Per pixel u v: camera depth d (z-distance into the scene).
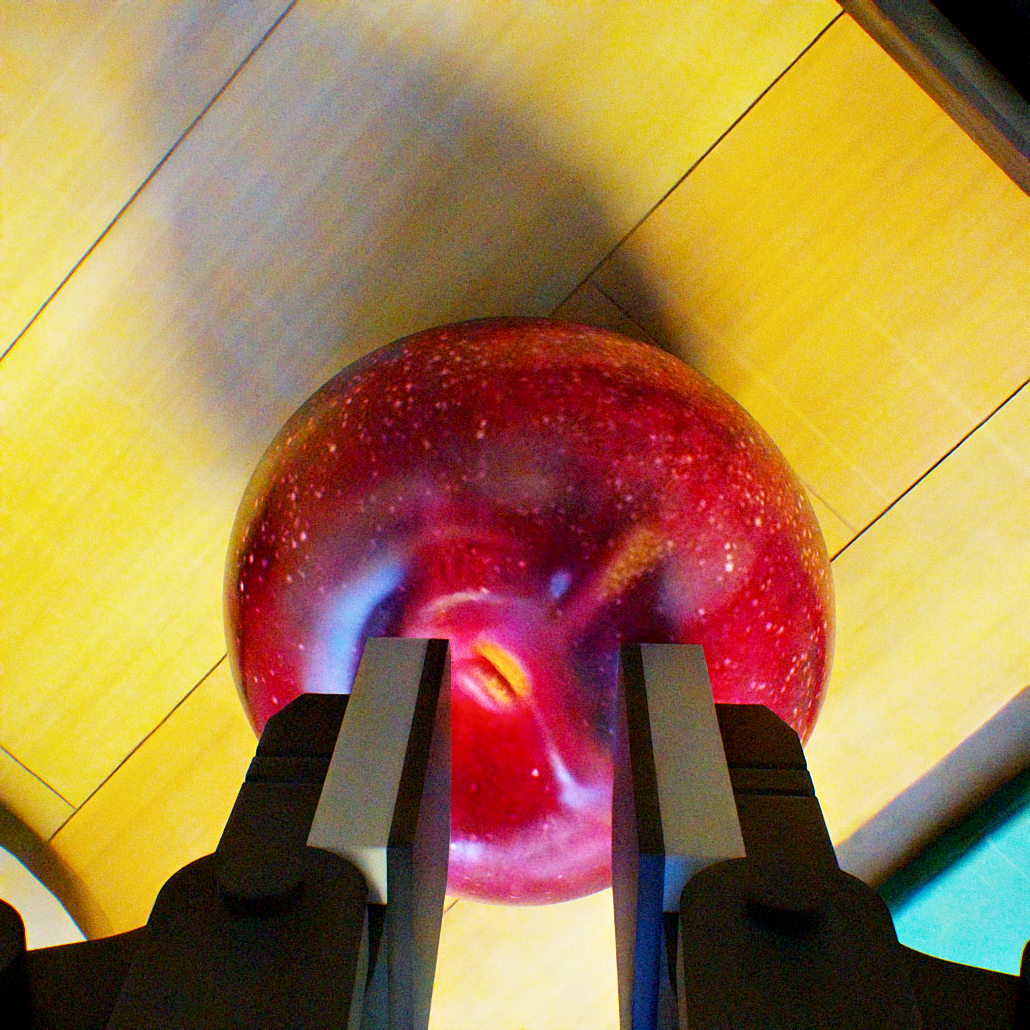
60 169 0.179
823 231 0.173
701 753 0.113
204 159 0.177
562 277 0.177
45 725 0.201
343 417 0.146
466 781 0.149
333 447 0.145
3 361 0.187
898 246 0.173
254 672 0.151
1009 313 0.174
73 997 0.091
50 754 0.203
